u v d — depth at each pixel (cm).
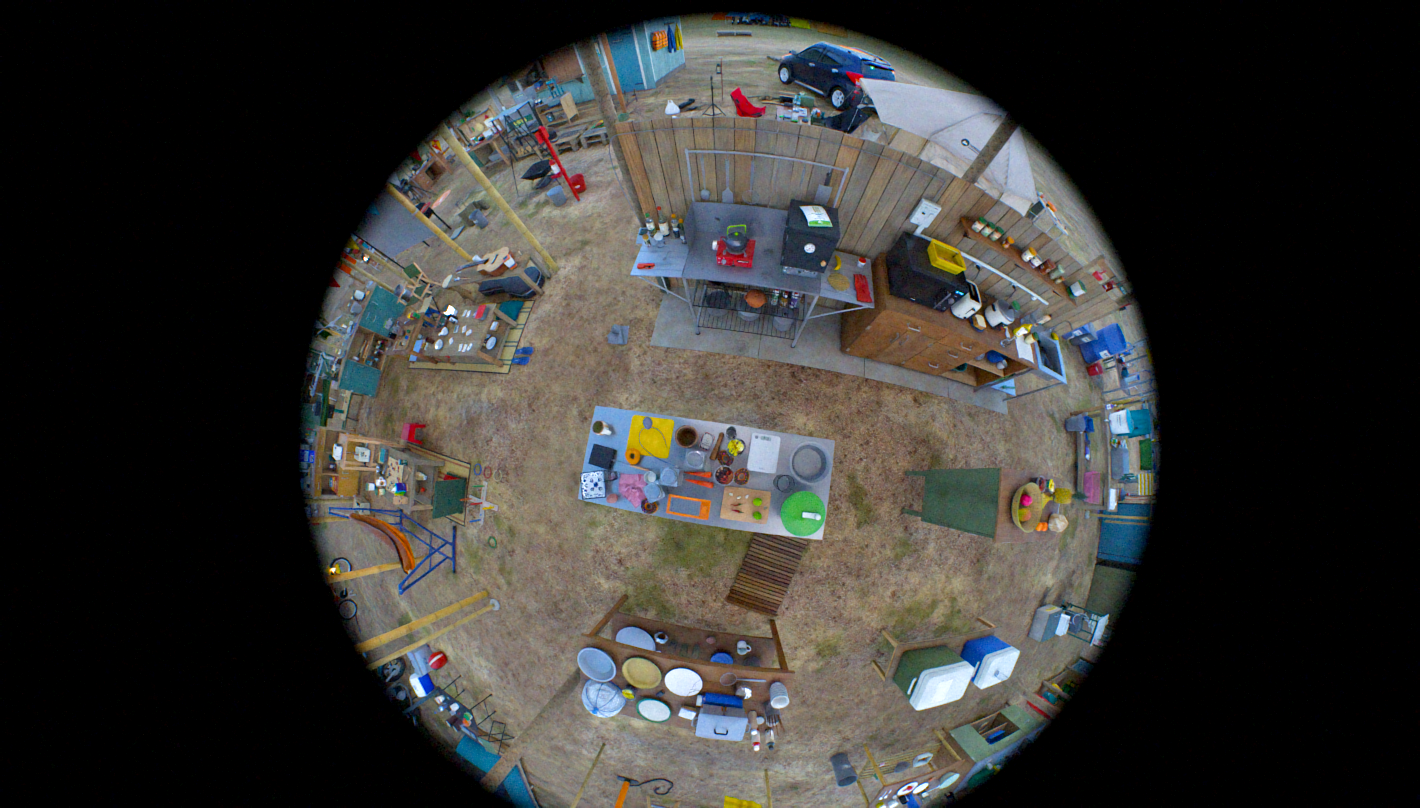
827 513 223.4
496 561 215.2
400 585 112.7
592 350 245.2
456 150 77.7
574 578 214.8
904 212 122.2
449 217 300.9
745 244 149.1
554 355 245.1
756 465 144.3
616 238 266.7
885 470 228.2
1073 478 223.0
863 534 220.4
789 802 166.2
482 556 215.5
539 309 253.8
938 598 209.4
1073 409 237.7
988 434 232.6
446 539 216.7
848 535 220.5
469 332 203.4
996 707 176.5
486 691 187.5
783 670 138.6
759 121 86.4
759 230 162.5
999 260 122.9
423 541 206.9
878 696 194.2
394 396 243.1
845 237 158.6
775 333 245.9
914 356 209.0
